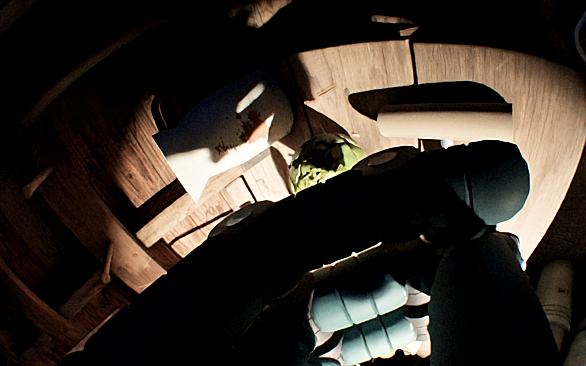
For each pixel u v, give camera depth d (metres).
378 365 4.388
